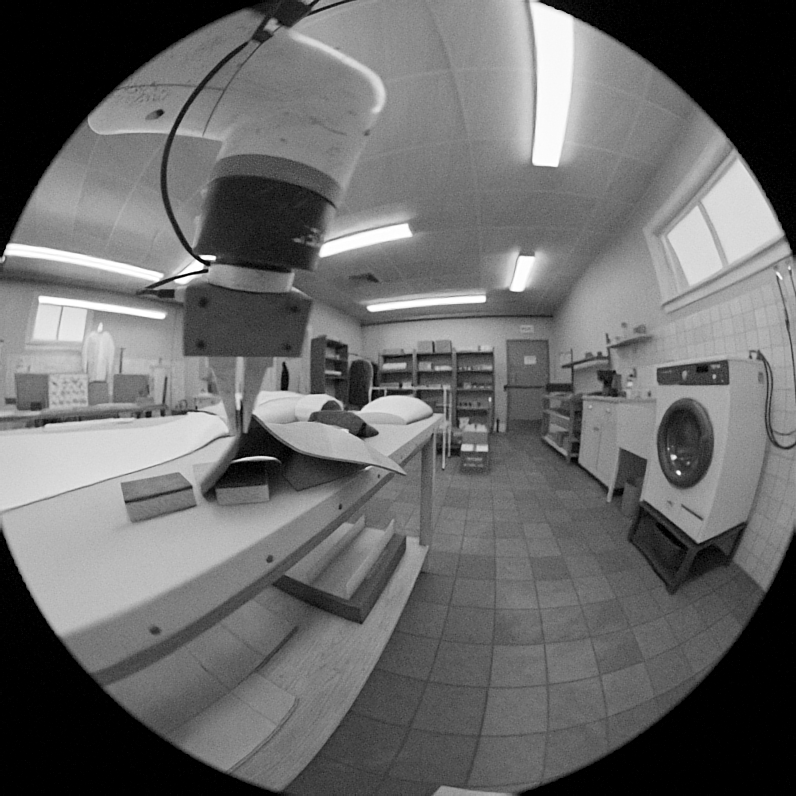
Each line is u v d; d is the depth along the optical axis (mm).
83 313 1521
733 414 339
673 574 463
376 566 799
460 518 1669
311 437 281
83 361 1520
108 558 61
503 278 3439
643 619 364
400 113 864
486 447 2791
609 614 502
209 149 797
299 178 97
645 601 450
